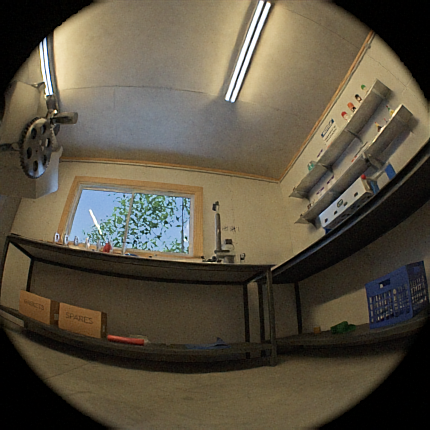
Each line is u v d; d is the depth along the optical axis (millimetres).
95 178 2613
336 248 1572
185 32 1435
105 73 1701
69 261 1826
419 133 932
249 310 2250
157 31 1392
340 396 478
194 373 1337
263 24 1344
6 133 289
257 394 767
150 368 1388
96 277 2043
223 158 2954
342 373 761
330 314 1810
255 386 916
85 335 1310
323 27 1244
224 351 1402
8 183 453
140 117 2285
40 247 1420
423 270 773
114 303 1961
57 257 1746
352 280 1628
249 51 1558
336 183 1768
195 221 2644
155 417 478
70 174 2568
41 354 833
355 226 1225
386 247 1297
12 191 464
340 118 1910
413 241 1024
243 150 2823
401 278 758
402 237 1140
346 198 1331
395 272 808
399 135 1152
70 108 1982
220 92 2060
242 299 2301
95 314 1451
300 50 1542
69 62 1451
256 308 2277
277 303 2352
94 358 1322
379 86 1149
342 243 1482
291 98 2081
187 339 1954
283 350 2056
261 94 2068
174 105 2184
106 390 659
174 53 1629
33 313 1232
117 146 2647
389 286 830
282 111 2250
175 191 2821
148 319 1972
